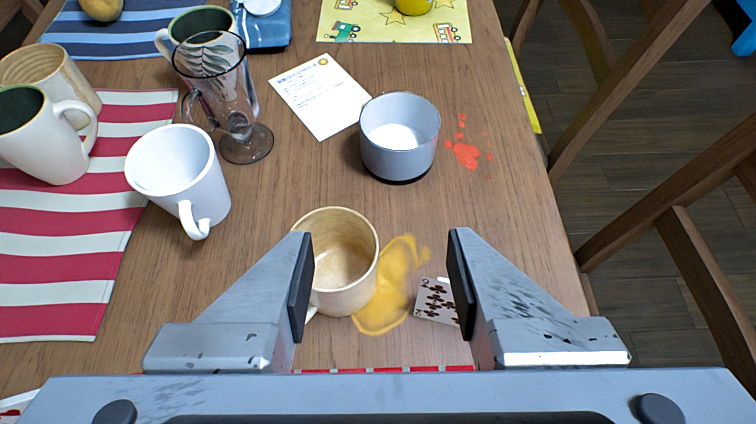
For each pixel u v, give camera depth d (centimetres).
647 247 122.1
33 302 43.6
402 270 45.0
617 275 117.8
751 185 45.8
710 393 6.3
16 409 31.3
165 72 62.2
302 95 58.9
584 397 6.3
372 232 38.1
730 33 172.0
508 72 60.7
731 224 125.6
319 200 49.8
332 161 52.9
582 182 134.5
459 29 65.9
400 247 46.4
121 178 51.9
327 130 55.4
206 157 45.8
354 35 65.6
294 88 59.7
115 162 53.2
